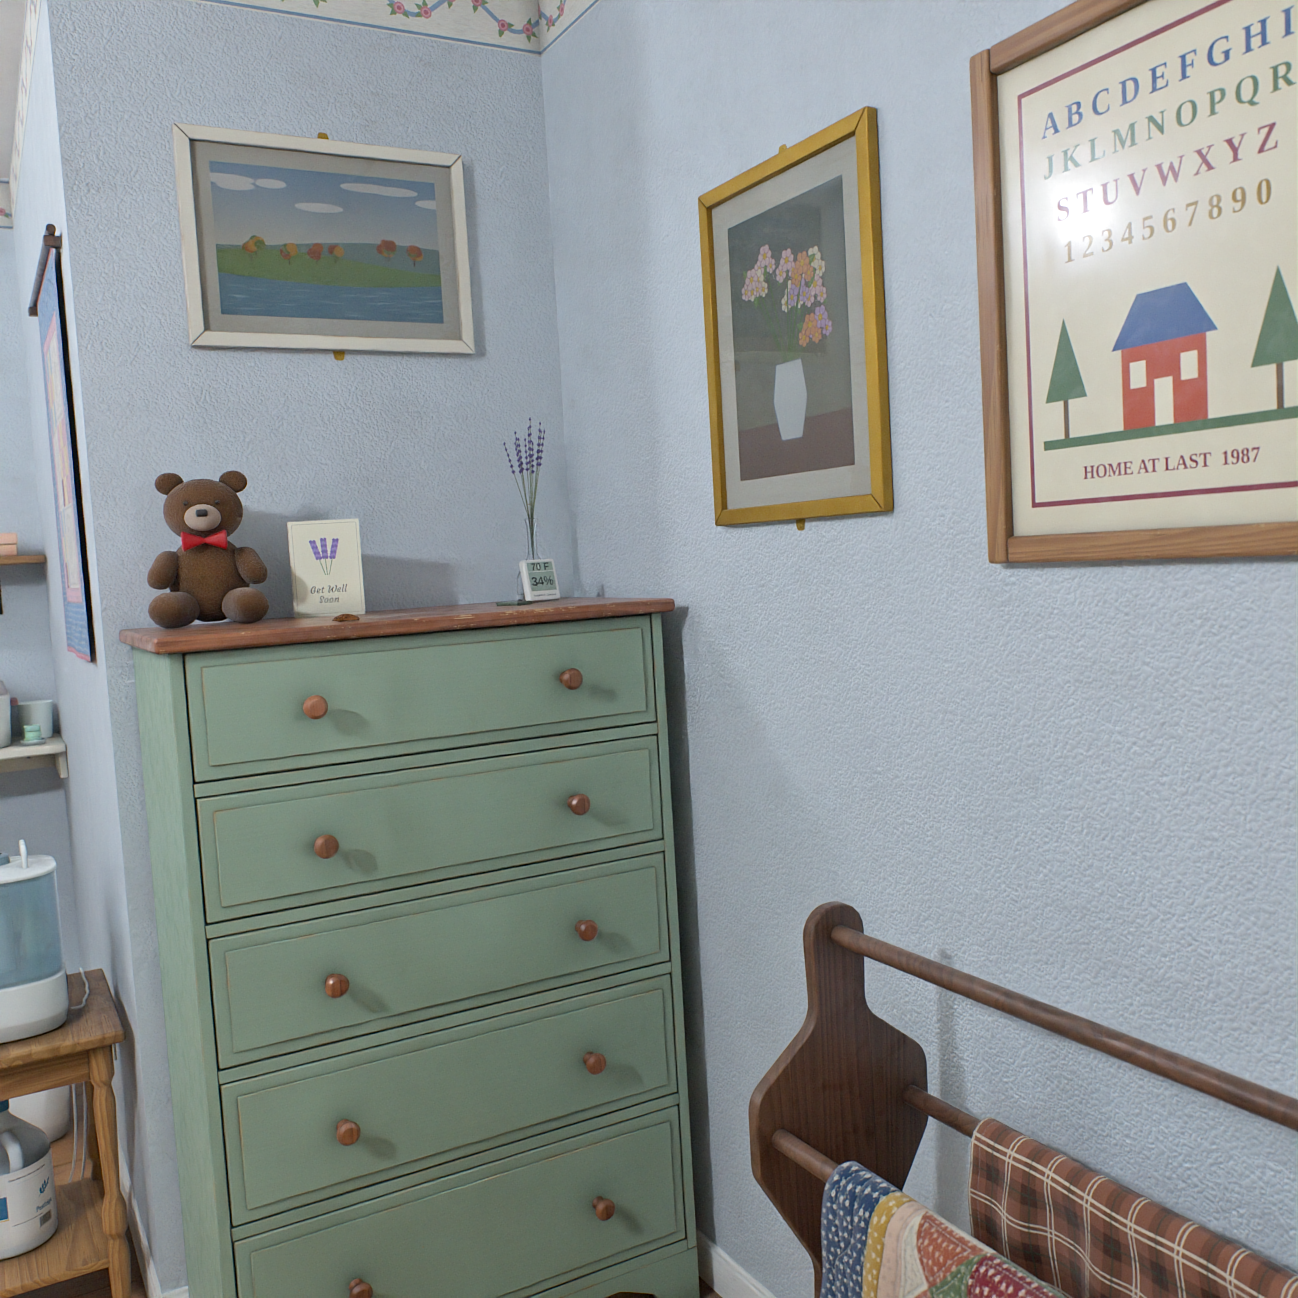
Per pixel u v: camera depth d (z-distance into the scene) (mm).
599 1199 1963
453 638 1822
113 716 1996
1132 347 1208
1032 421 1328
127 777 2009
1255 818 1145
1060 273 1277
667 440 2030
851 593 1641
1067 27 1227
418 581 2238
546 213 2337
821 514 1654
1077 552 1272
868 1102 1435
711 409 1871
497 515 2309
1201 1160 1230
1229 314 1114
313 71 2116
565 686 1879
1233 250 1105
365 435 2182
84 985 2314
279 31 2086
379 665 1764
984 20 1352
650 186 2009
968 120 1386
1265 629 1120
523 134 2308
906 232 1490
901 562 1548
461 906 1838
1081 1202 1213
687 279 1934
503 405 2307
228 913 1677
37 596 3301
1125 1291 1172
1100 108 1217
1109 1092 1326
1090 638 1297
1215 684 1170
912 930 1590
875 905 1653
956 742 1488
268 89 2080
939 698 1508
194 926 1657
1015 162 1318
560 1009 1929
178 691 1637
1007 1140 1310
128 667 2004
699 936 2076
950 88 1406
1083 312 1256
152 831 1955
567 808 1918
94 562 2007
